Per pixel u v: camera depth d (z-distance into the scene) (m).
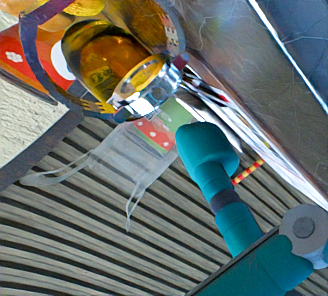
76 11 0.216
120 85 0.153
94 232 1.346
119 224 1.384
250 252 0.070
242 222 0.113
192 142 0.128
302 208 0.071
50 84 0.124
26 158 1.115
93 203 1.288
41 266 1.301
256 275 0.066
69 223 1.283
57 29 0.303
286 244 0.067
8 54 0.485
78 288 1.390
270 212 1.761
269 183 1.694
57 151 1.177
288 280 0.067
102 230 1.353
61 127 1.124
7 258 1.242
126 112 0.141
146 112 0.141
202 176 0.123
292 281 0.068
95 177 1.265
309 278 2.171
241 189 1.607
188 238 1.562
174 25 0.138
